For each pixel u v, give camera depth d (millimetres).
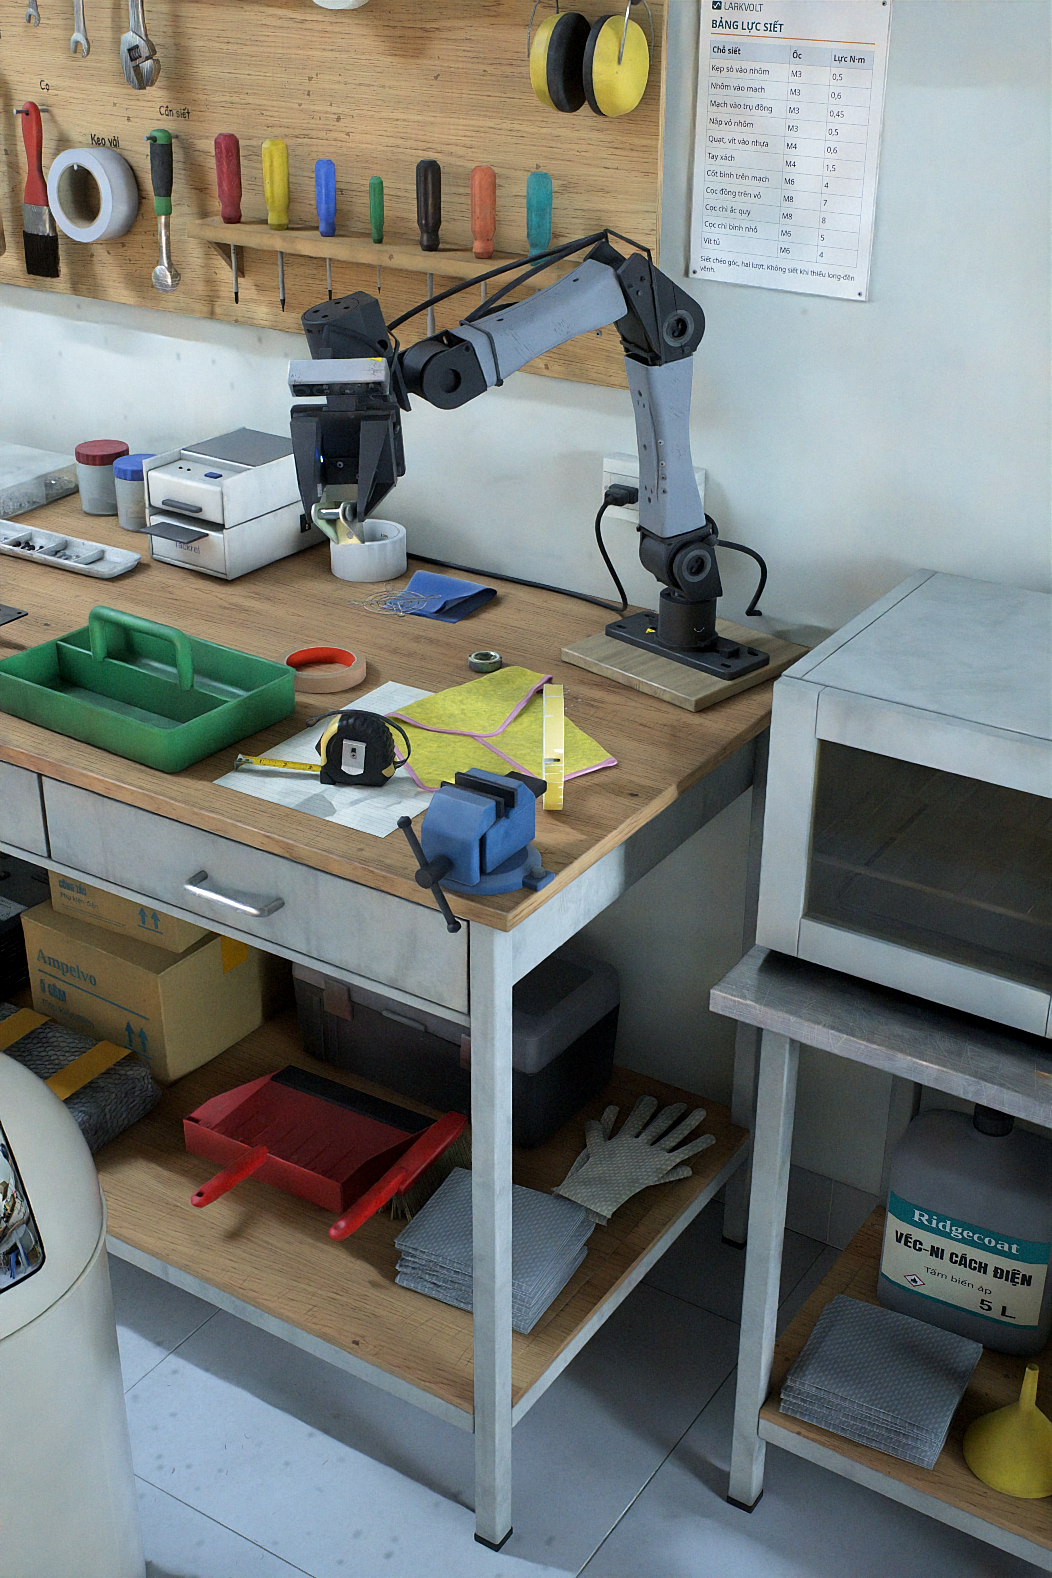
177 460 2417
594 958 2466
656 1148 2362
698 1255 2514
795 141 1971
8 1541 1682
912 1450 1985
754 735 2012
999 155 1865
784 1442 2054
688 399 1973
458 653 2164
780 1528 2111
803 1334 2158
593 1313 2140
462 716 1991
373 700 2045
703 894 2423
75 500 2646
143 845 1949
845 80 1917
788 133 1971
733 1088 2421
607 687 2081
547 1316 2125
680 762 1915
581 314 1871
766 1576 2053
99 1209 1712
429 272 2160
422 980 1798
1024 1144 2079
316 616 2263
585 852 1746
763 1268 1972
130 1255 2253
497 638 2205
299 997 2531
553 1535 2100
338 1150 2383
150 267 2490
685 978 2493
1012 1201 2040
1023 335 1921
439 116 2162
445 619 2255
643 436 2003
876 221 1959
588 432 2251
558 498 2311
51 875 2531
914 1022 1766
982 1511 1934
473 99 2129
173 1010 2466
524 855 1713
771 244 2029
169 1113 2456
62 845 2024
